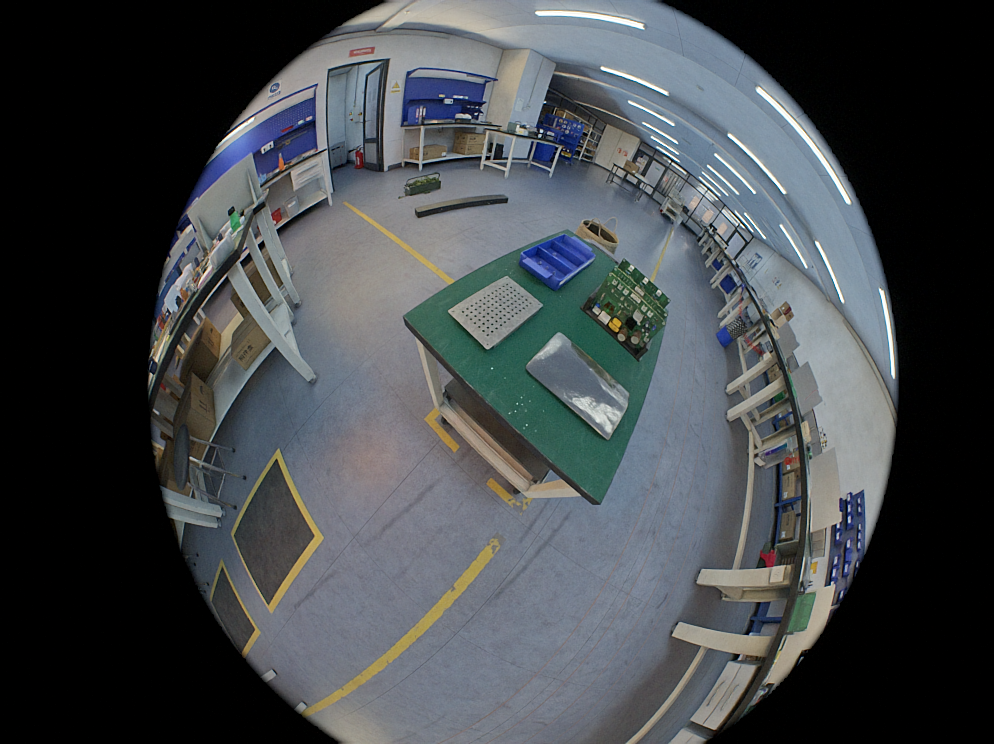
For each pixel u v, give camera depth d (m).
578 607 0.664
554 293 0.515
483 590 0.637
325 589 0.402
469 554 0.695
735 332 1.875
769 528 1.091
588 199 3.045
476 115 2.349
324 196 1.331
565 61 1.238
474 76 1.475
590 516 0.874
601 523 0.869
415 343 1.023
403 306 1.099
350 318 0.976
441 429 0.885
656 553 0.839
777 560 0.776
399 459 0.781
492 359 0.389
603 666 0.493
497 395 0.362
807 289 1.722
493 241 1.579
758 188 1.364
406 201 1.687
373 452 0.757
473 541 0.723
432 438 0.859
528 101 2.198
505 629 0.567
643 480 1.014
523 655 0.509
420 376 0.959
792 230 1.157
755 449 1.305
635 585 0.744
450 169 2.445
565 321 0.480
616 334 0.503
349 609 0.407
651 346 0.538
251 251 0.320
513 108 2.218
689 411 1.346
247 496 0.364
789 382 0.706
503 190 2.253
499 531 0.766
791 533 0.759
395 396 0.886
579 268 0.551
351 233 1.299
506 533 0.769
